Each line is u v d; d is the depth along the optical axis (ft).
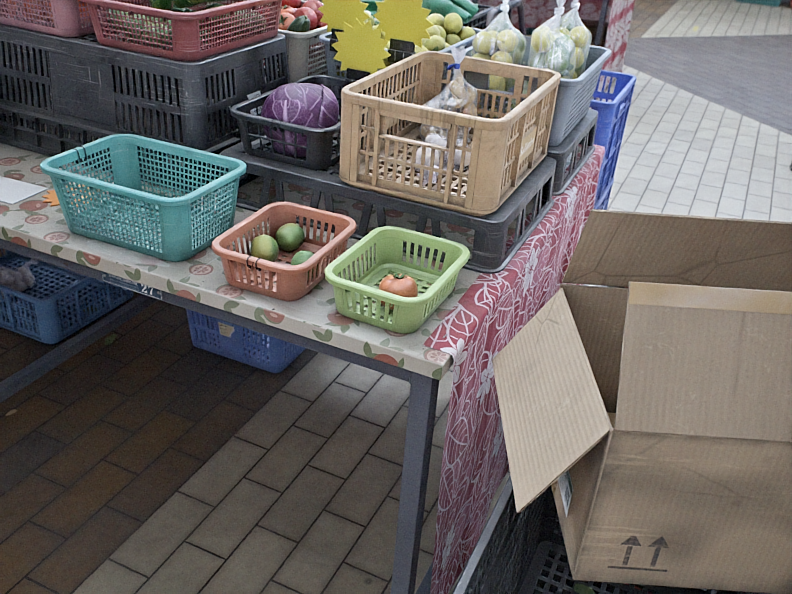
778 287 3.648
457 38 6.192
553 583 4.571
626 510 2.957
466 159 4.778
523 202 4.587
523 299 4.884
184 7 5.439
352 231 4.251
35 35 5.151
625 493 2.913
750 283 3.631
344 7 5.504
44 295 9.166
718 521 2.975
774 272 3.553
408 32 5.385
